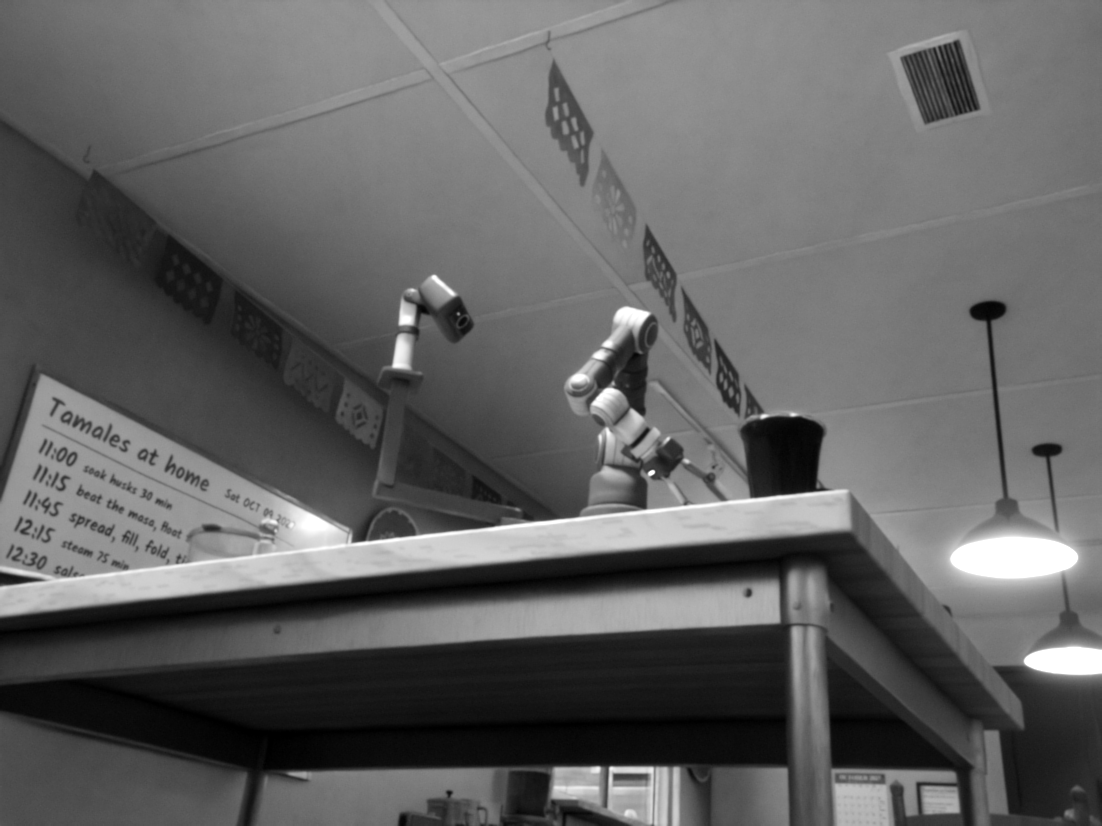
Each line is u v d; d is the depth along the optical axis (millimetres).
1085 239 3806
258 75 3381
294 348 4439
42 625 1717
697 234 3912
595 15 3064
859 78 3213
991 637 7328
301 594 1498
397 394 1698
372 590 1462
